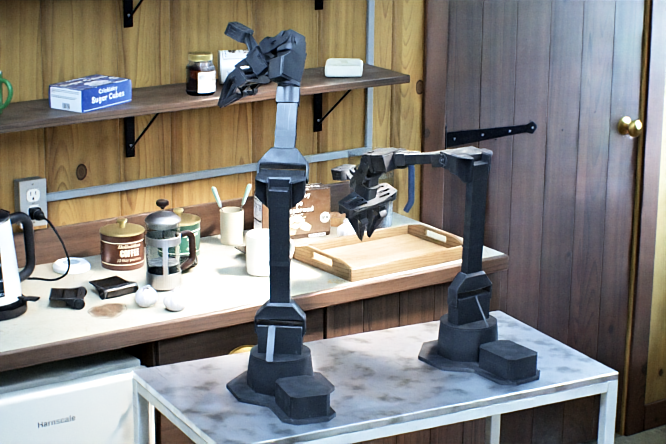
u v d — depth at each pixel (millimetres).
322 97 4485
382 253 4195
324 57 4460
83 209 4154
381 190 3945
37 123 3793
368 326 4048
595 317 5250
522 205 4971
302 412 3308
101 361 3748
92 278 3999
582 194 5099
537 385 3525
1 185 4013
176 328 3717
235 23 3542
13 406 3534
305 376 3410
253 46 3530
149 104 3965
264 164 3405
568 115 4995
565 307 5166
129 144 4178
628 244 5260
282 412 3344
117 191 4196
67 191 4104
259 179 3347
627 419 5414
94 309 3777
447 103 4727
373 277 4030
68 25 4019
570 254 5127
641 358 5383
